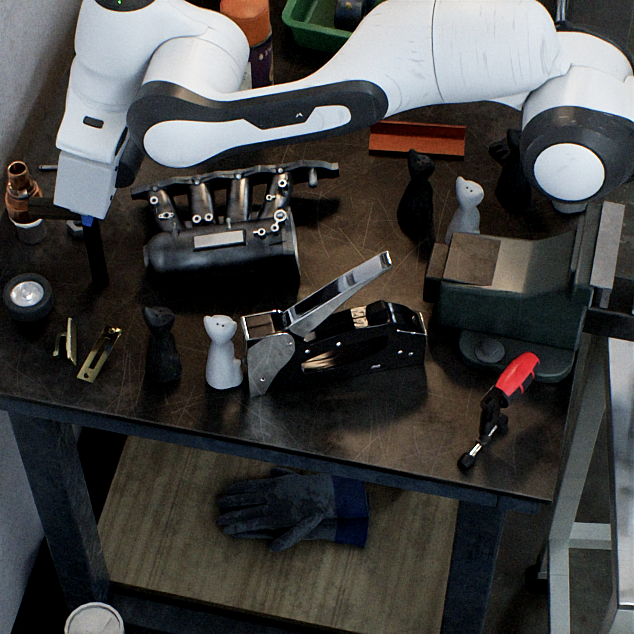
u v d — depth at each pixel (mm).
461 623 2292
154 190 2020
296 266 1962
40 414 1974
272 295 1989
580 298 1796
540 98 1540
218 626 2584
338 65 1537
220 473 2702
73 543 2374
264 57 2021
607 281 1773
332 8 2232
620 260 3130
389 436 1885
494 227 2034
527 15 1501
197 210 2000
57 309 1988
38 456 2171
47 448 2146
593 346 2144
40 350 1959
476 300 1875
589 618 2754
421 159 1953
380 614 2566
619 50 1592
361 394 1914
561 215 2041
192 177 2017
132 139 1771
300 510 2613
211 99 1561
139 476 2703
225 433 1893
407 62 1528
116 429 1961
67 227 2042
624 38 2199
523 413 1896
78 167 1725
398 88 1543
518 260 1877
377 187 2071
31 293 1949
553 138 1501
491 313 1889
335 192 2068
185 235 1954
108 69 1625
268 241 1940
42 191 2084
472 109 2135
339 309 1976
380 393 1914
